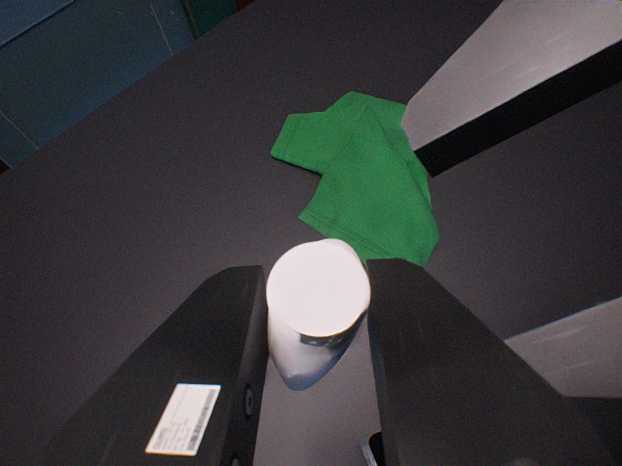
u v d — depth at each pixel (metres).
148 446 0.078
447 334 0.098
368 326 0.133
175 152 0.610
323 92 0.638
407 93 0.627
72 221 0.575
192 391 0.088
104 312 0.519
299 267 0.101
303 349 0.119
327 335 0.097
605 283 0.493
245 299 0.115
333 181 0.550
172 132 0.626
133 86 0.669
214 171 0.592
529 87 0.114
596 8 0.109
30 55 0.870
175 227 0.560
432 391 0.084
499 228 0.530
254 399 0.107
